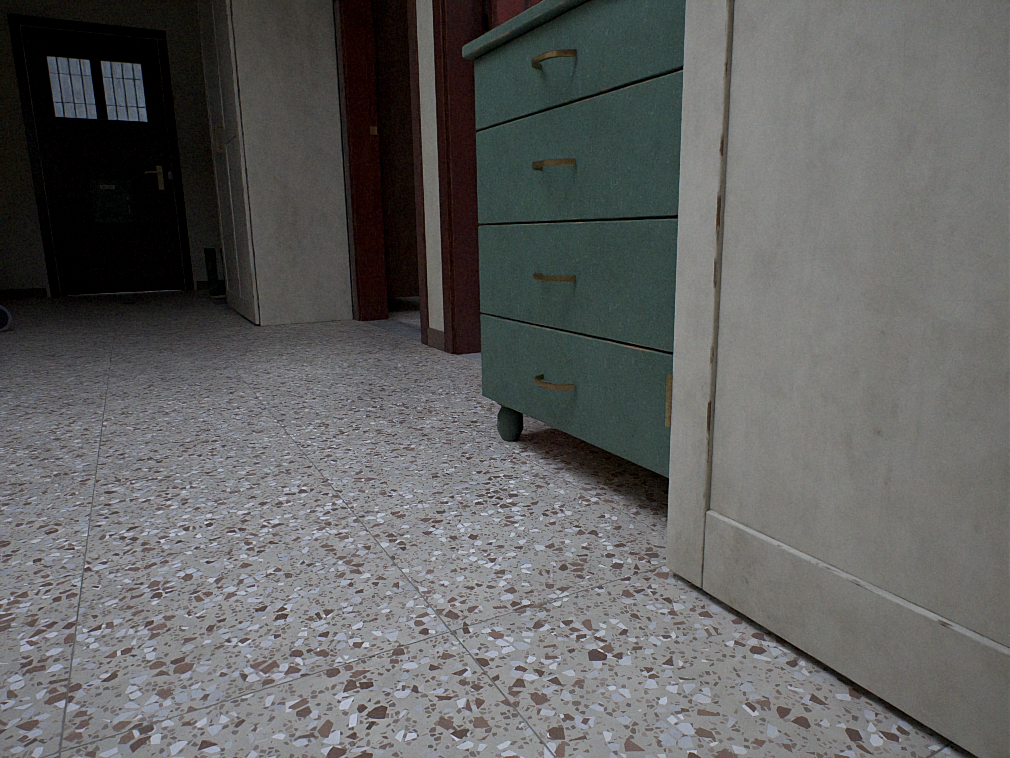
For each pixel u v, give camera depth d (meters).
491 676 0.744
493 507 1.201
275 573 0.979
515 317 1.395
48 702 0.714
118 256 5.933
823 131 0.672
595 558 1.008
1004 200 0.541
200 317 4.117
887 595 0.662
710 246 0.809
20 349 3.023
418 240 2.892
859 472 0.680
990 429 0.569
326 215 3.726
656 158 0.978
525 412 1.404
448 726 0.670
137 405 1.976
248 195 3.533
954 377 0.590
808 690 0.713
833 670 0.745
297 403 1.968
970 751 0.606
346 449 1.539
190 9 5.860
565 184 1.185
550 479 1.332
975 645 0.592
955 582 0.609
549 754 0.632
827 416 0.705
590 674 0.745
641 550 1.031
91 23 5.542
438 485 1.310
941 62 0.570
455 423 1.735
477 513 1.176
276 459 1.478
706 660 0.765
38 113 5.511
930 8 0.573
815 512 0.731
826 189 0.676
